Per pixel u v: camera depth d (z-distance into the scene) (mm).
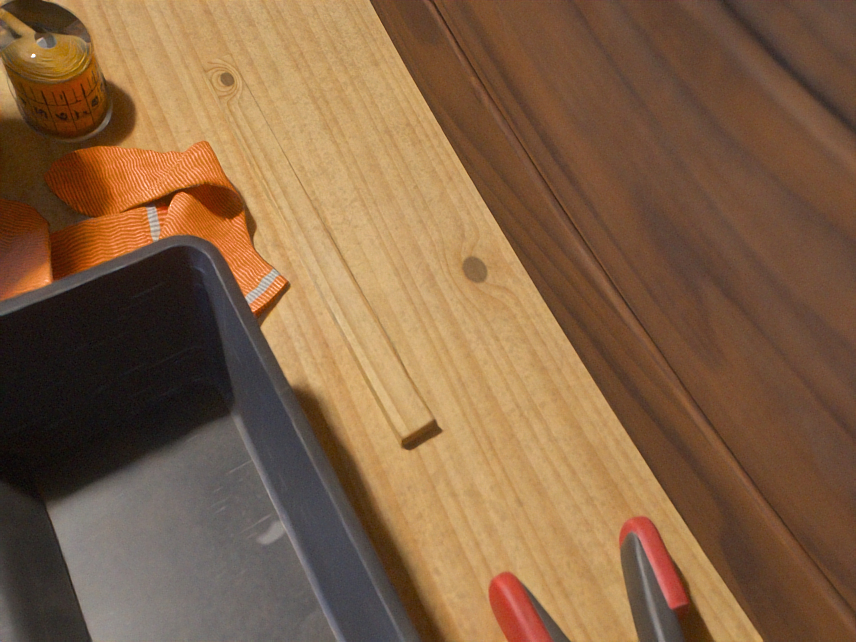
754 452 364
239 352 334
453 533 352
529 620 307
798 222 312
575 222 444
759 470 364
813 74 297
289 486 328
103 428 366
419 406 375
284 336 401
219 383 380
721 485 391
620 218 405
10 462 344
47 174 433
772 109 311
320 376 390
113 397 362
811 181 304
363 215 443
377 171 460
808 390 327
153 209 422
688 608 315
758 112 317
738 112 324
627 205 398
